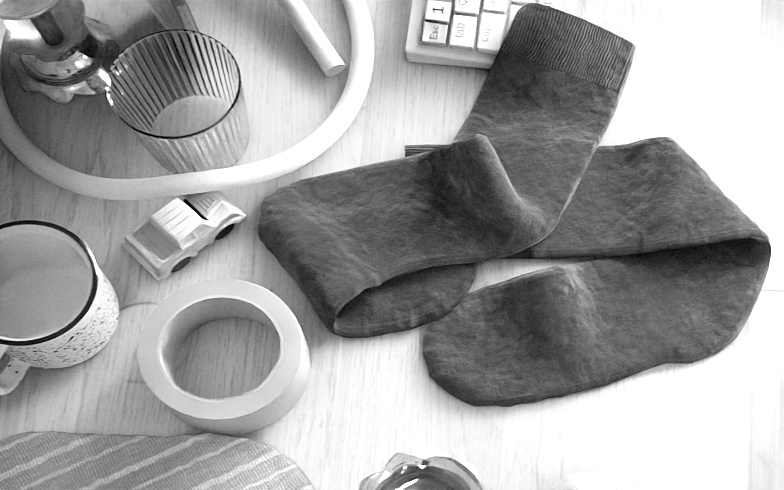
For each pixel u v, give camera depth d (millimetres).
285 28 1174
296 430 1094
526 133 1142
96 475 1082
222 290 1070
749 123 1154
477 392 1093
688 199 1115
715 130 1153
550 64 1141
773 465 1833
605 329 1105
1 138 1139
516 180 1129
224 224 1110
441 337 1104
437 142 1150
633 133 1152
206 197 1108
